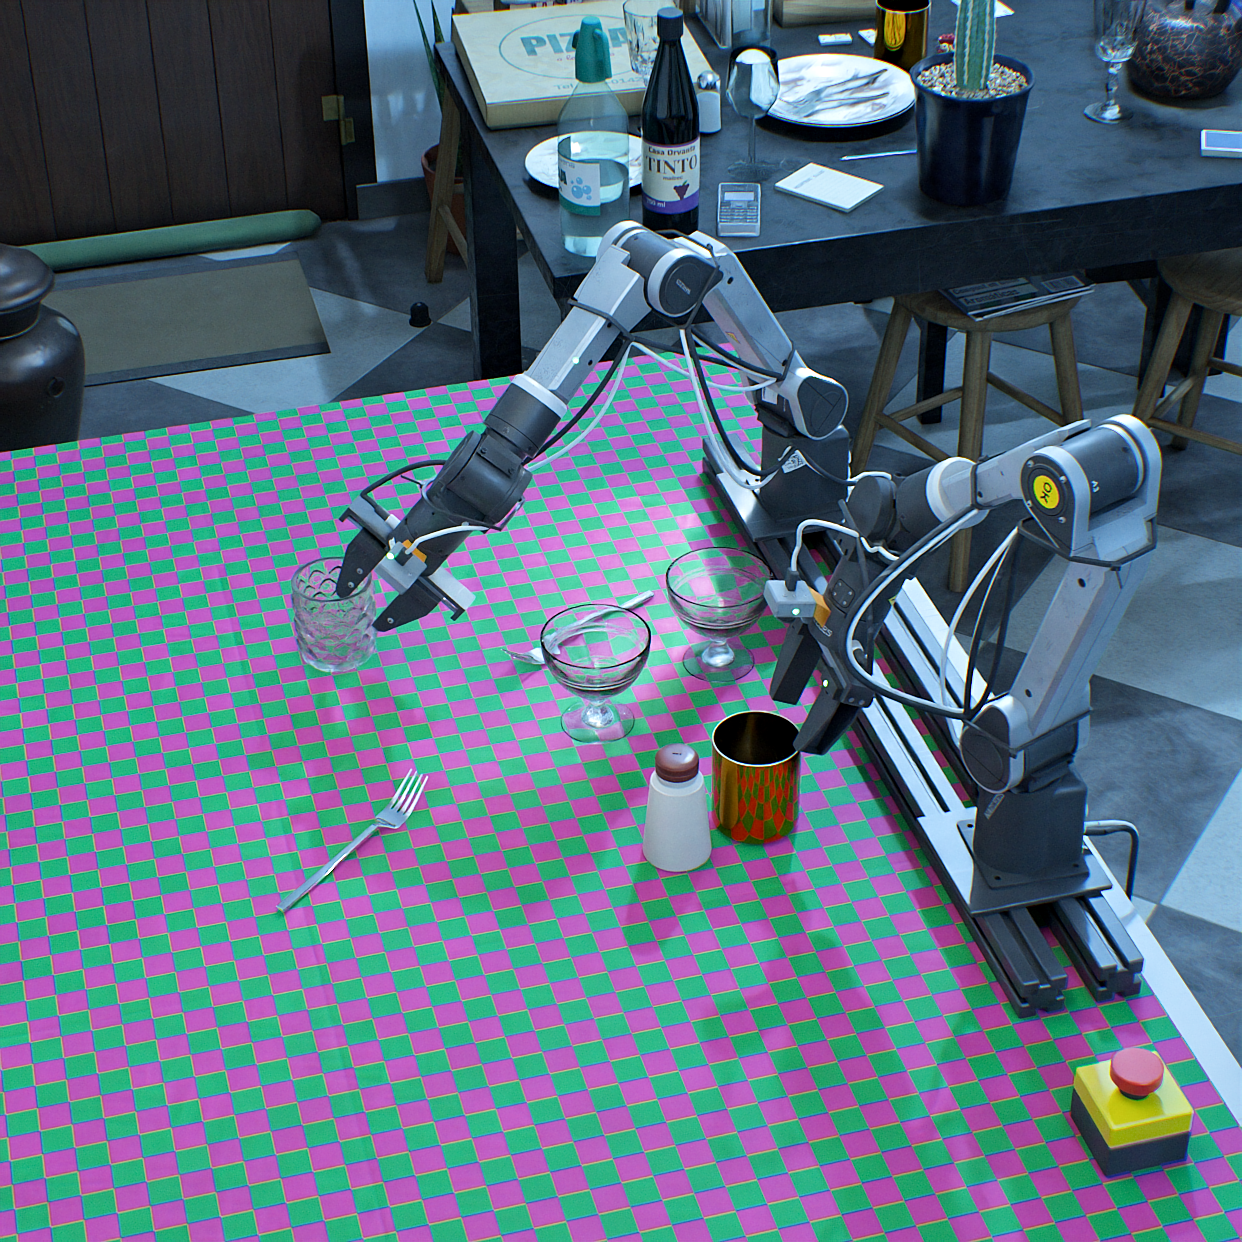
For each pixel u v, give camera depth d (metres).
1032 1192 1.904
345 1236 1.885
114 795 2.324
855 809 2.282
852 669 1.983
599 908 2.180
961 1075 2.006
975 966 2.109
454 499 2.342
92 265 4.874
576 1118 1.977
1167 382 4.419
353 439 2.840
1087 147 3.480
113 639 2.530
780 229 3.295
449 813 2.291
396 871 2.226
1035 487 1.891
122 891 2.213
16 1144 1.969
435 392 2.923
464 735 2.386
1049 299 3.712
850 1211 1.893
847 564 2.133
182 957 2.141
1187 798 3.477
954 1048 2.030
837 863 2.221
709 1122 1.971
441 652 2.498
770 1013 2.068
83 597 2.593
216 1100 2.003
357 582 2.434
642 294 2.318
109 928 2.174
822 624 2.154
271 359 4.558
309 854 2.248
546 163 3.458
